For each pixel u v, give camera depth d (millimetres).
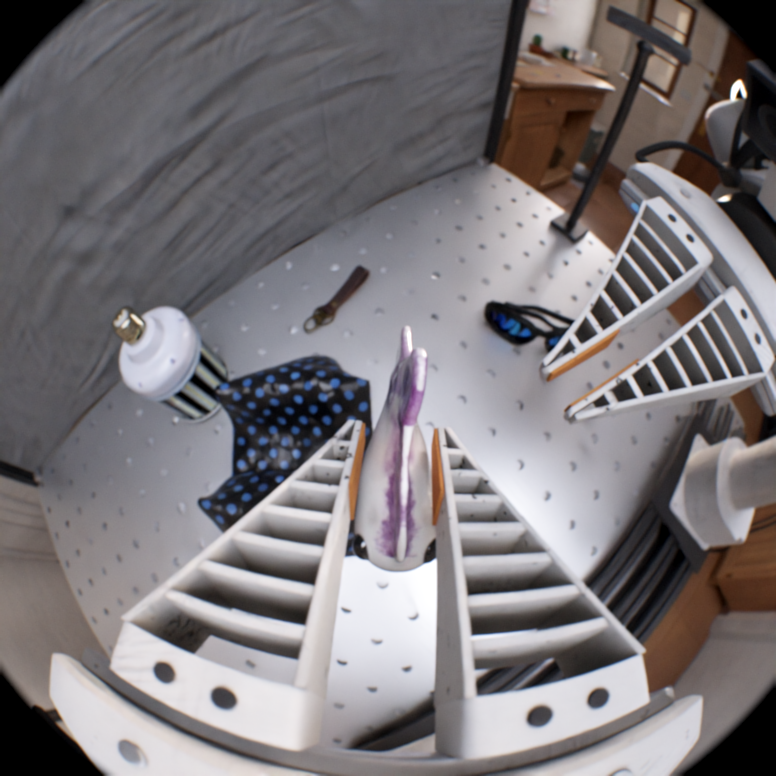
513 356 427
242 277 465
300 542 72
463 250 495
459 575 55
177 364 287
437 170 558
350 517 86
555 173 1677
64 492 330
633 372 86
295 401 356
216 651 273
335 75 282
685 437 345
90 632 617
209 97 216
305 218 465
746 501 203
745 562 652
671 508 307
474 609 51
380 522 97
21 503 441
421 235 505
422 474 101
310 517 67
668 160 1427
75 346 302
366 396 358
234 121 263
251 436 378
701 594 842
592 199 1765
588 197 443
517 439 385
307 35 209
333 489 76
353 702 258
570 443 383
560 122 1122
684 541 289
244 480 310
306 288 478
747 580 571
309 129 334
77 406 365
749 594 546
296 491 76
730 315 74
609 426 391
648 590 274
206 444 377
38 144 96
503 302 459
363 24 227
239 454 369
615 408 85
